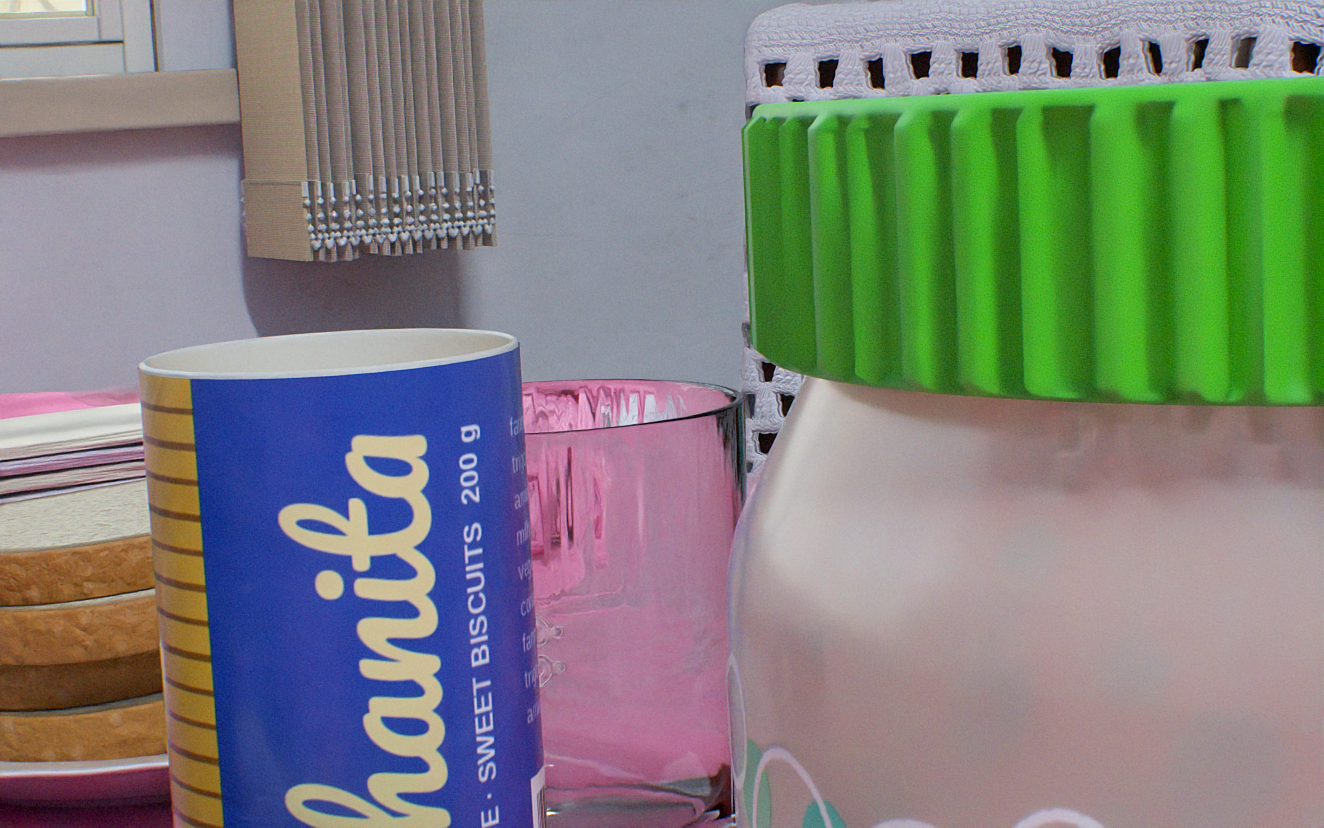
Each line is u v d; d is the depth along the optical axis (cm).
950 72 137.8
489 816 41.1
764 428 147.8
